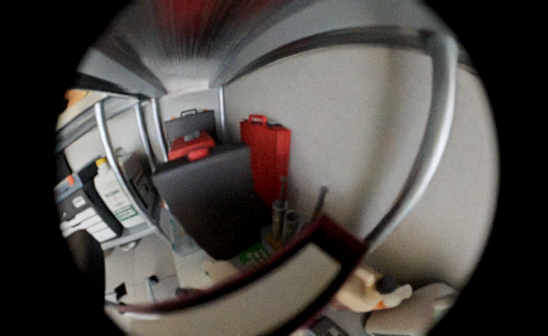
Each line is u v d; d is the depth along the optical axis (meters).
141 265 0.248
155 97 0.378
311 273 0.080
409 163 0.132
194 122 0.630
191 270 0.243
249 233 0.305
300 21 0.090
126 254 0.231
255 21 0.111
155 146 0.550
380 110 0.154
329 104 0.241
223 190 0.201
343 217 0.298
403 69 0.079
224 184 0.198
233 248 0.290
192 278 0.219
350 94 0.191
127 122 0.331
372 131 0.183
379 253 0.203
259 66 0.359
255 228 0.312
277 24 0.103
